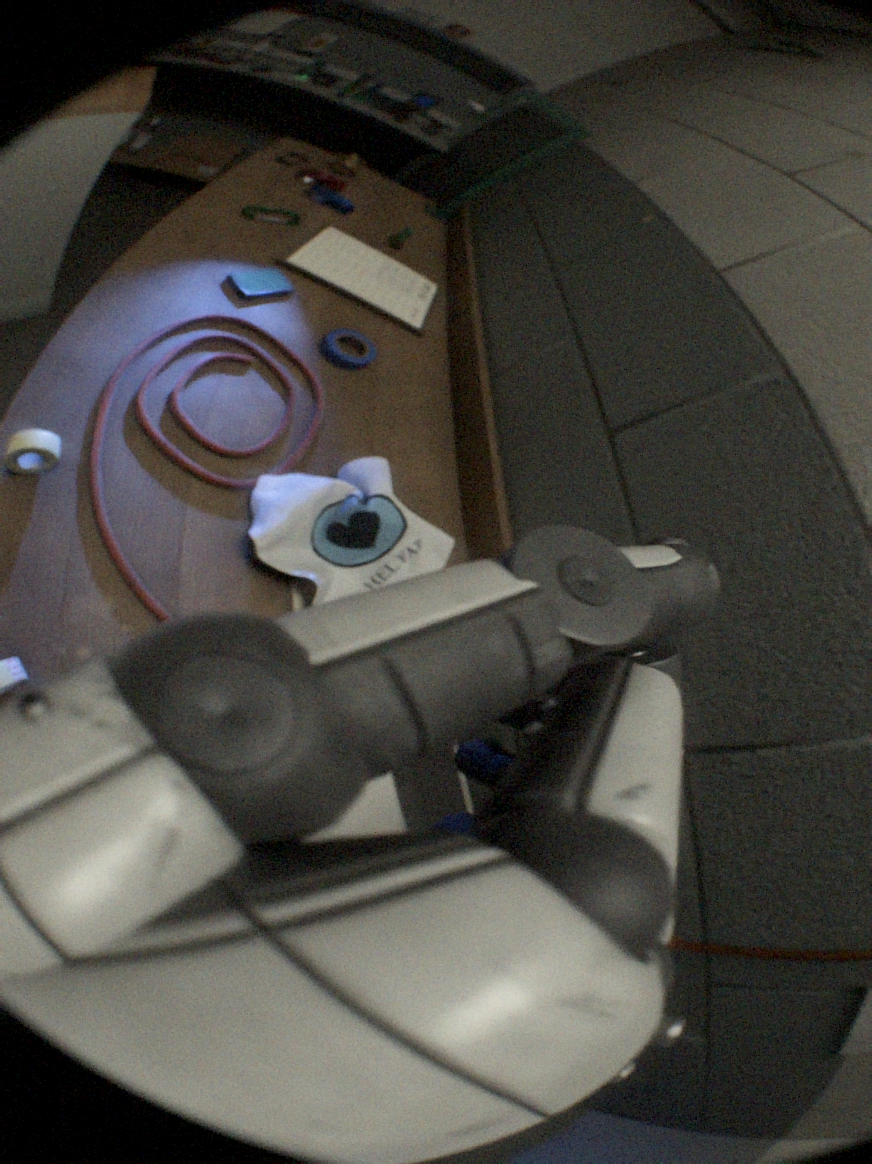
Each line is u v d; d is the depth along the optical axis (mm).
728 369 436
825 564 370
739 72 337
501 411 642
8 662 160
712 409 447
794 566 388
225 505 374
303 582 423
